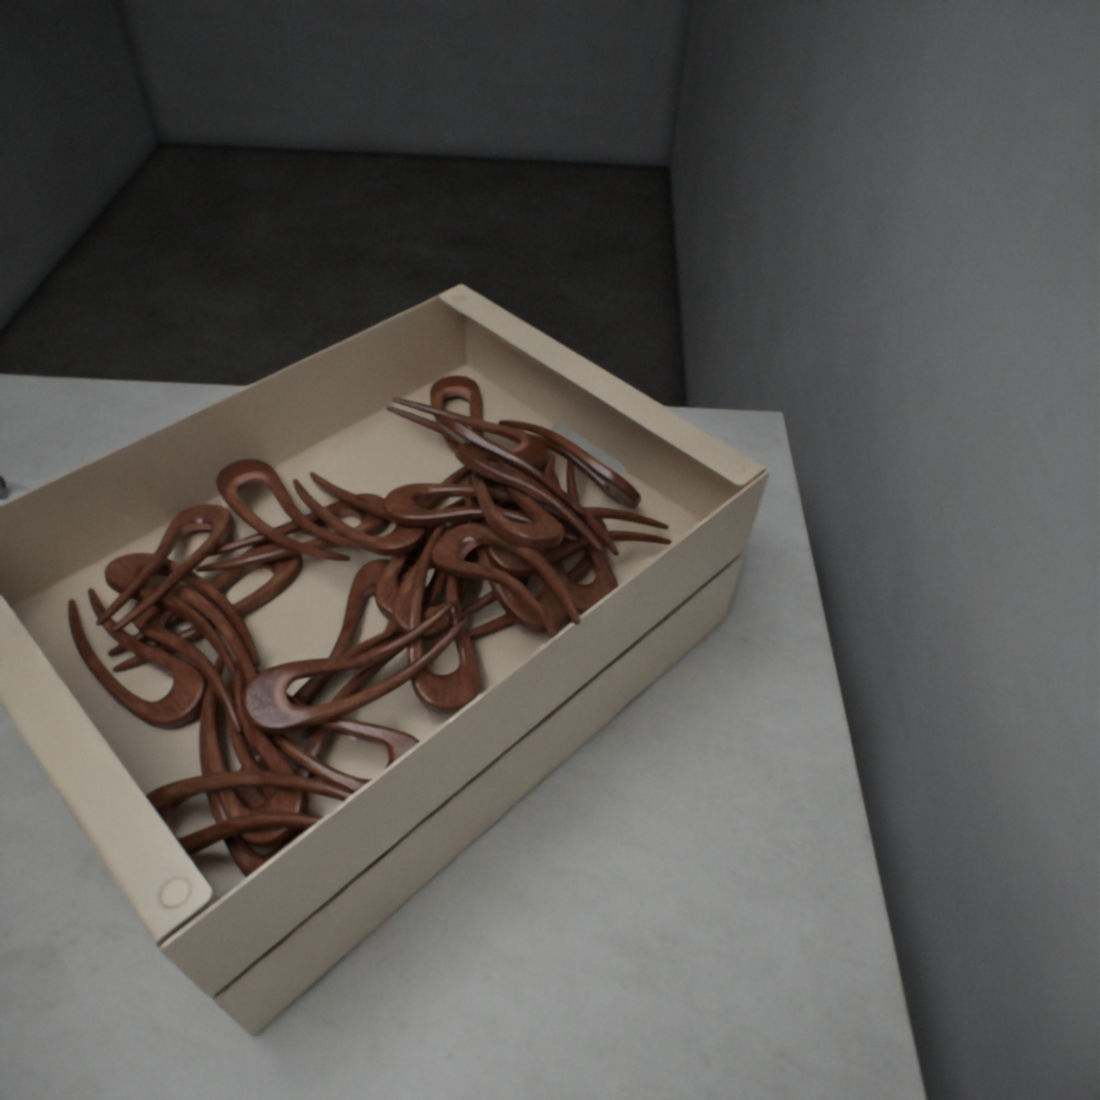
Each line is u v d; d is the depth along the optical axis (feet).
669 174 8.451
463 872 1.440
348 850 1.130
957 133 1.852
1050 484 1.409
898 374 2.104
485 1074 1.245
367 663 1.336
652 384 6.209
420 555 1.567
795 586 1.870
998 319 1.619
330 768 1.245
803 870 1.455
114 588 1.451
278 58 8.001
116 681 1.372
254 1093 1.223
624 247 7.495
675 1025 1.293
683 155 7.314
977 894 1.564
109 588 1.530
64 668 1.416
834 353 2.639
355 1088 1.230
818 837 1.494
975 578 1.645
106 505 1.514
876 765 2.089
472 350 1.939
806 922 1.398
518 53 7.842
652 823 1.504
